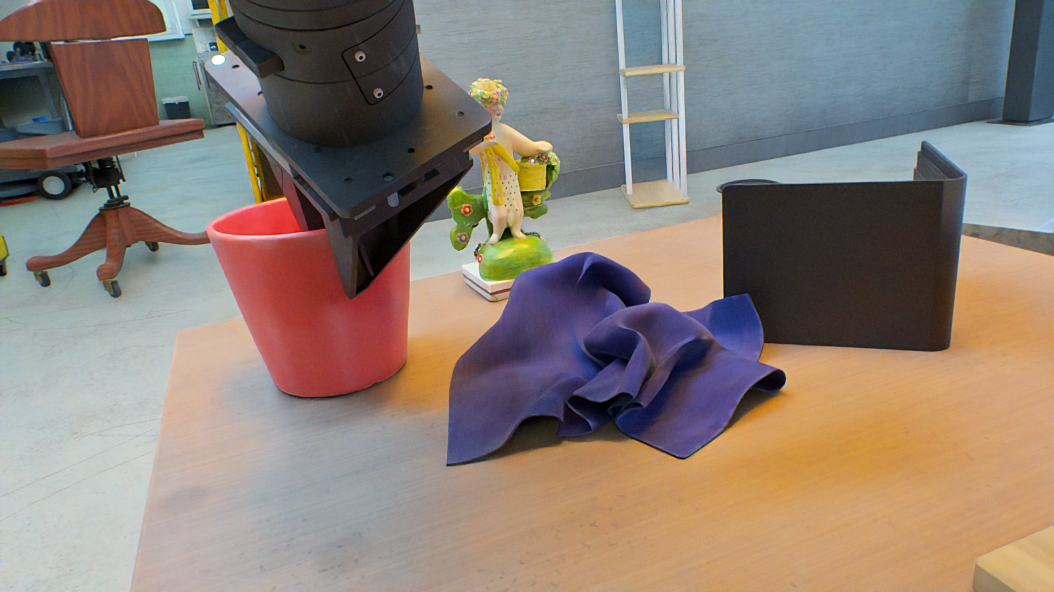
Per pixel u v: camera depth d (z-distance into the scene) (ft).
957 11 13.375
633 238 2.062
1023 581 0.699
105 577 3.968
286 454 1.138
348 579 0.857
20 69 17.108
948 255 1.186
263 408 1.295
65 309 8.627
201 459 1.150
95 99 8.606
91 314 8.348
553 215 10.556
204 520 0.996
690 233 2.053
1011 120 13.732
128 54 8.848
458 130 0.939
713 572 0.809
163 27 9.198
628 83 11.461
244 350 1.562
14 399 6.320
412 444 1.129
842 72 12.852
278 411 1.279
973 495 0.887
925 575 0.774
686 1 11.414
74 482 4.929
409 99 0.923
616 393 1.049
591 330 1.230
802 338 1.314
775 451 1.015
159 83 30.579
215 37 30.806
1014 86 13.508
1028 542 0.747
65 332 7.849
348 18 0.768
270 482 1.068
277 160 0.966
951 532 0.831
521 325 1.353
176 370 1.496
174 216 13.303
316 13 0.751
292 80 0.830
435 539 0.909
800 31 12.307
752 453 1.016
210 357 1.544
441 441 1.129
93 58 8.501
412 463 1.078
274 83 0.848
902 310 1.237
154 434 5.461
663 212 10.096
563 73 11.035
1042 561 0.721
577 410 1.096
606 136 11.586
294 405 1.294
